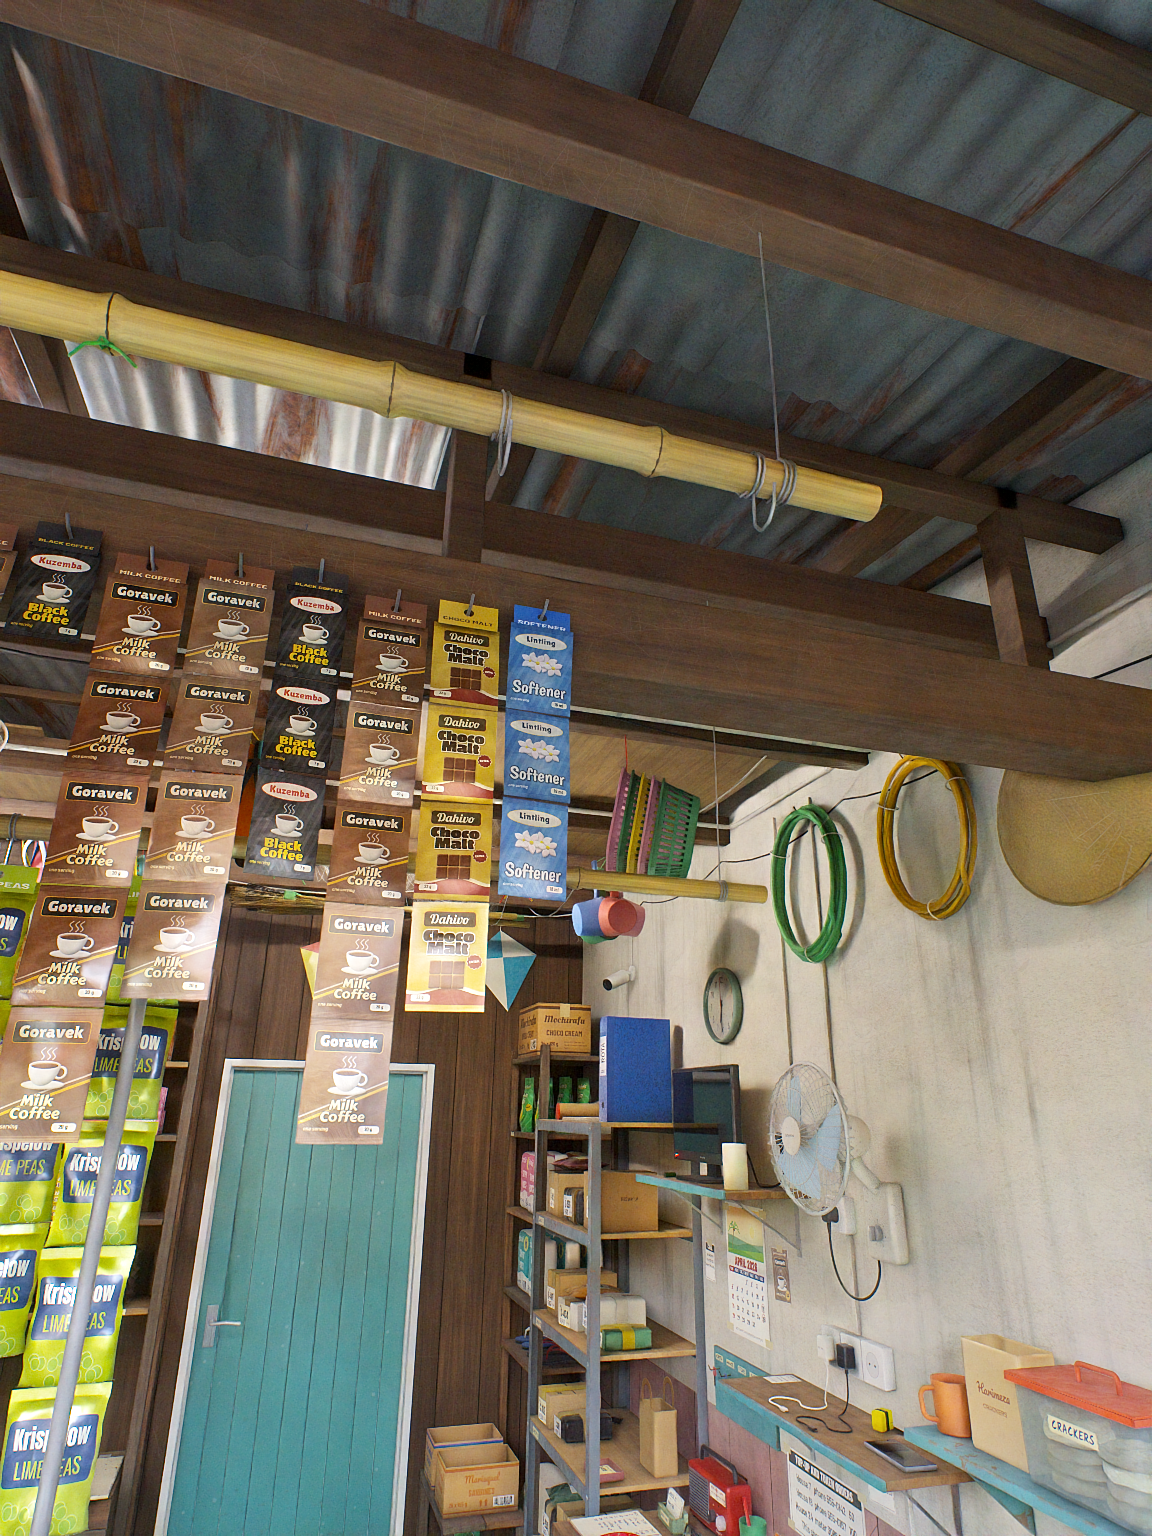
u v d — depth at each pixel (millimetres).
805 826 2706
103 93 1117
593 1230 2908
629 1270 3560
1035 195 1198
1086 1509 1368
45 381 1493
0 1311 1016
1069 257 1084
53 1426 829
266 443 1840
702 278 1352
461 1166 4109
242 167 1206
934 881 2123
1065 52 978
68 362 1529
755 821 3014
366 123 863
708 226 958
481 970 997
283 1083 4071
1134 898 1608
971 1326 1847
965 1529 1798
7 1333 1014
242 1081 4023
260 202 1270
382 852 1016
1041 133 1110
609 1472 2774
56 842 925
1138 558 1689
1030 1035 1794
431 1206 4015
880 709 1348
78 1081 848
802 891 2677
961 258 1012
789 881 2755
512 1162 4144
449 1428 3707
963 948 2004
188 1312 3611
